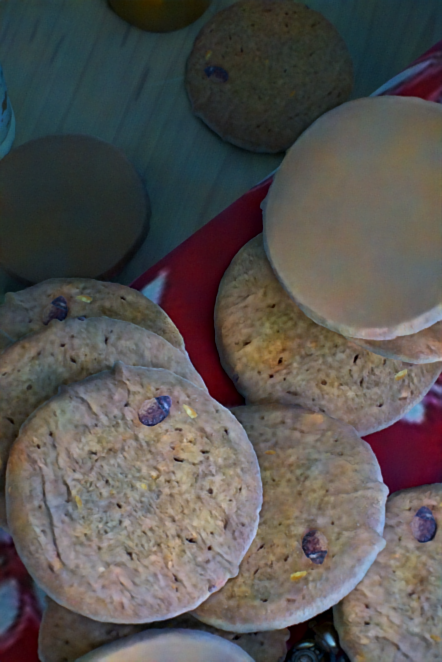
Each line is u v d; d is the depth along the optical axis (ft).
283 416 1.580
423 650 1.495
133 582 1.474
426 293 1.522
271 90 2.314
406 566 1.524
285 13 2.350
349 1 2.390
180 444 1.508
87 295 1.650
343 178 1.566
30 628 1.589
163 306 1.676
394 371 1.631
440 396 1.654
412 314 1.523
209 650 1.498
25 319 1.645
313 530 1.514
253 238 1.677
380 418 1.621
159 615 1.480
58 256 2.242
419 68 1.757
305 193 1.576
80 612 1.479
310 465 1.547
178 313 1.674
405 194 1.545
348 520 1.511
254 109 2.307
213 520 1.494
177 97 2.348
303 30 2.340
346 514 1.514
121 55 2.365
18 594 1.598
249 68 2.322
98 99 2.346
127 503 1.489
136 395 1.517
